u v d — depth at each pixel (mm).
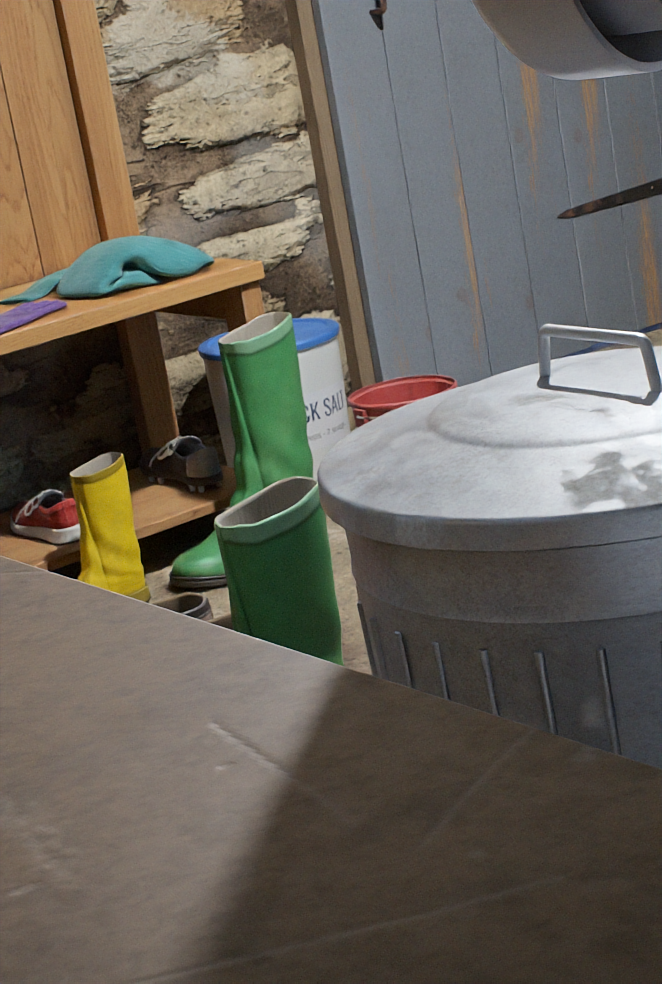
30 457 3810
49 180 3688
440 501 1560
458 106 4204
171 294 3406
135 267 3442
